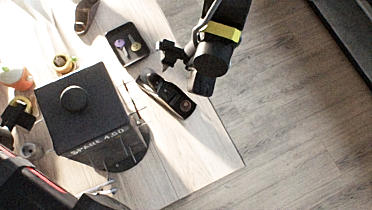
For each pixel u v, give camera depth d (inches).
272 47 72.83
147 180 28.49
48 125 18.50
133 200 27.97
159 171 28.73
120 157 26.47
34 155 27.84
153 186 28.33
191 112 30.20
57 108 18.81
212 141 29.55
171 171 28.73
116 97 19.01
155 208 27.77
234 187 63.40
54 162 28.99
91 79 19.37
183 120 30.17
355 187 63.37
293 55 72.21
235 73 70.88
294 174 64.16
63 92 17.69
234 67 71.32
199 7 76.09
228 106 68.54
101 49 32.46
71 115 18.68
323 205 62.34
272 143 66.08
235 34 19.42
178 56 23.93
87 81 19.33
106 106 18.84
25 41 32.75
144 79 29.59
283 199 62.69
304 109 68.31
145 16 33.63
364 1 60.52
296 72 70.93
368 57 67.70
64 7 33.98
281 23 74.74
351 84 70.05
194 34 20.03
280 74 70.79
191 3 76.43
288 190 63.21
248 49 72.68
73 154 19.18
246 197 62.82
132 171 28.73
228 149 29.33
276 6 76.15
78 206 12.19
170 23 74.77
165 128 29.94
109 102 18.92
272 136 66.53
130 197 28.05
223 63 19.33
